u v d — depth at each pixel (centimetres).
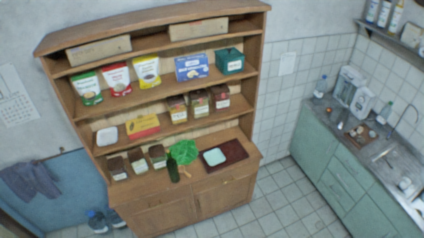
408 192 128.1
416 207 135.6
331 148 187.5
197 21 103.1
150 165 161.0
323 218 204.4
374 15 148.9
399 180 136.2
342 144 173.3
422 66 131.1
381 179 138.5
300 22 151.5
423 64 129.8
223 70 130.0
